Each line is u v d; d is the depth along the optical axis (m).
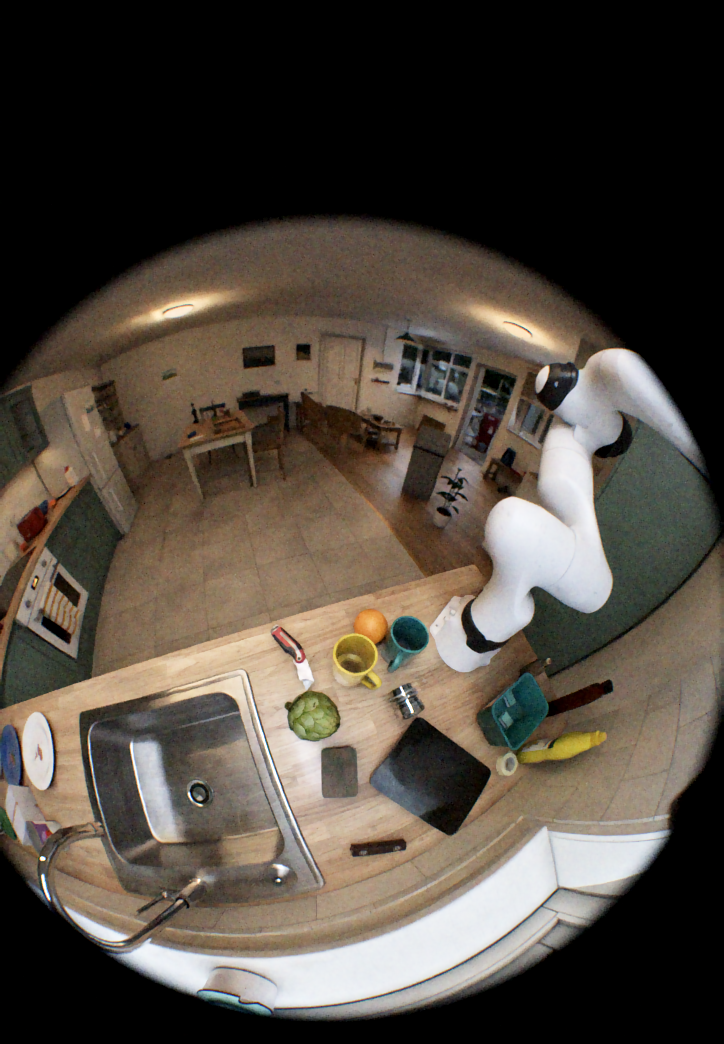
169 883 0.207
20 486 0.606
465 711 0.461
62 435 0.750
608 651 0.600
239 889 0.238
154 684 0.449
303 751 0.412
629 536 0.432
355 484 2.570
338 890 0.254
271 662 0.502
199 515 2.174
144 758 0.485
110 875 0.157
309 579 1.778
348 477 2.658
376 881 0.256
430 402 3.638
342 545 1.988
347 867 0.289
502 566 0.291
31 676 0.589
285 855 0.296
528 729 0.368
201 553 1.882
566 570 0.219
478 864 0.195
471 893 0.131
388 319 1.690
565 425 0.193
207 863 0.274
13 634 0.496
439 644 0.530
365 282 0.602
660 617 0.297
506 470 2.712
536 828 0.179
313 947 0.098
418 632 0.483
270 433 3.600
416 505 2.429
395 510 2.332
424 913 0.128
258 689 0.470
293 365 2.692
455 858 0.236
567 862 0.097
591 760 0.220
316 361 2.721
